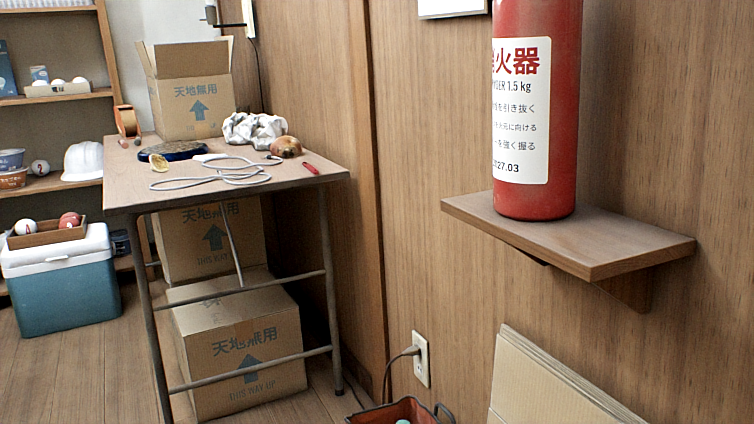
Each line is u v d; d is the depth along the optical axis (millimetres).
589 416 862
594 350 896
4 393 2044
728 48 623
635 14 723
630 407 847
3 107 2856
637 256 662
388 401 1743
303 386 1946
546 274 972
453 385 1359
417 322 1484
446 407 1414
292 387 1928
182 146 1996
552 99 736
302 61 1987
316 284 2314
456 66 1114
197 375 1771
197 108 2265
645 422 820
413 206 1390
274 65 2329
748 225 636
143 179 1678
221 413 1837
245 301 1927
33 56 2856
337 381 1898
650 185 747
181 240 2083
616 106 775
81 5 2586
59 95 2616
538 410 969
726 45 624
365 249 1692
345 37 1598
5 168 2595
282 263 2730
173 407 1906
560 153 760
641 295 766
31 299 2386
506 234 771
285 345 1881
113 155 2077
